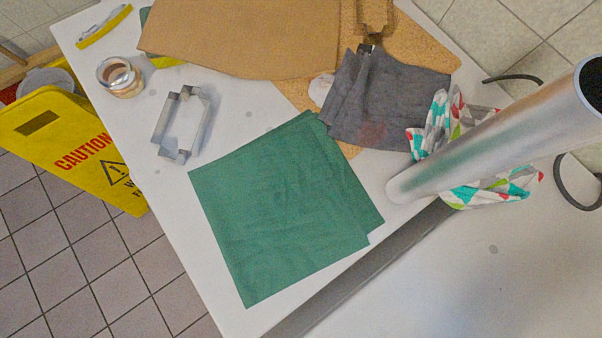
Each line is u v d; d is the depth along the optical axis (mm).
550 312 321
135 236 1158
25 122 678
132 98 393
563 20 341
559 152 144
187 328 1063
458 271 332
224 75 406
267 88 401
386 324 315
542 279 331
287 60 402
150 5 441
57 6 1076
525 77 390
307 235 338
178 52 372
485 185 315
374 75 370
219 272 329
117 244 1148
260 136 377
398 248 380
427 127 334
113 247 1144
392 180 340
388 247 421
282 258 330
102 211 1186
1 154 1253
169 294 1096
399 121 353
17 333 1053
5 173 1229
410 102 361
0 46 1020
